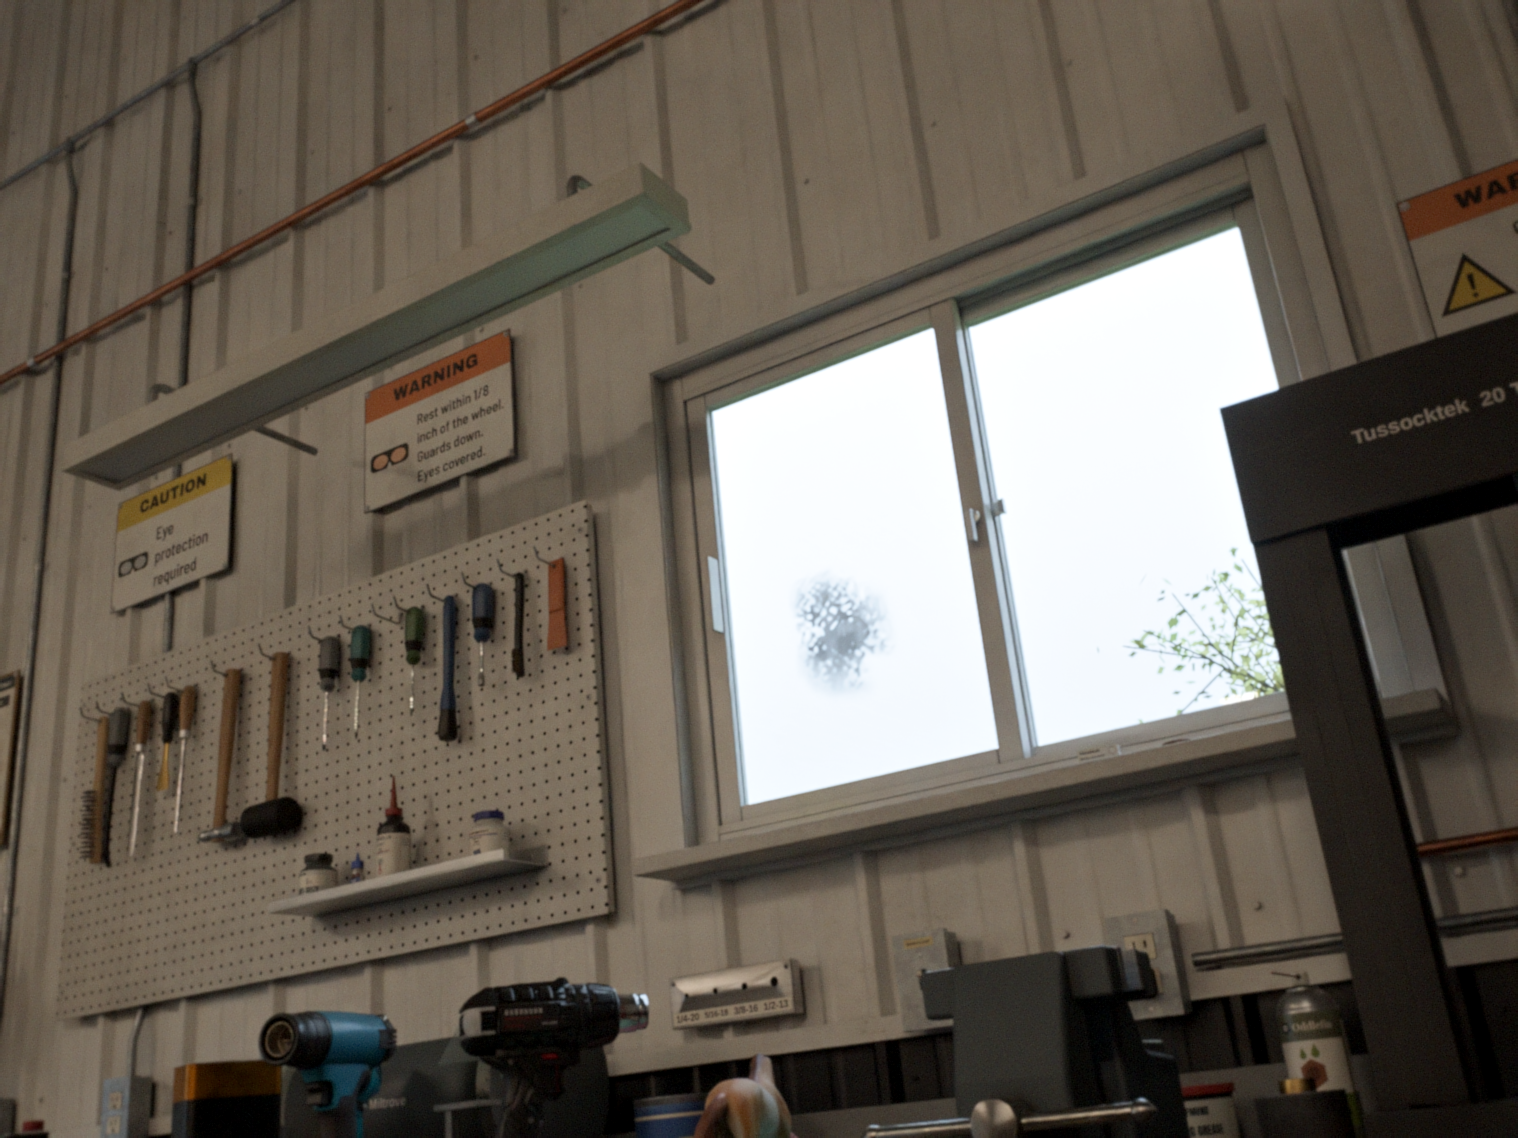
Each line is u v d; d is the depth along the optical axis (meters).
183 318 3.162
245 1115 1.632
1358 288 1.812
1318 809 1.334
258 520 2.862
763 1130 1.335
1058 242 2.072
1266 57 1.962
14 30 3.973
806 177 2.340
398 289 2.095
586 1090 1.927
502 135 2.773
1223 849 1.719
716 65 2.516
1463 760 1.610
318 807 2.503
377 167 2.887
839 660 2.102
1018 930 1.829
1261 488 1.430
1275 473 1.427
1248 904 1.691
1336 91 1.896
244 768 2.632
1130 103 2.056
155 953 2.630
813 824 1.899
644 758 2.209
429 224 2.820
